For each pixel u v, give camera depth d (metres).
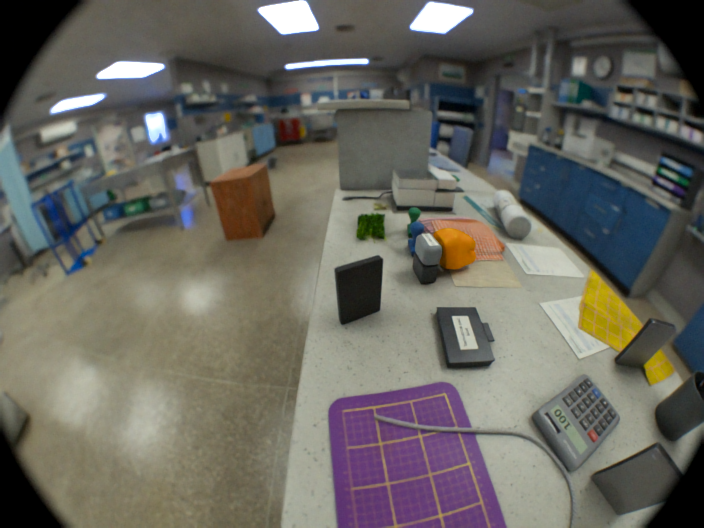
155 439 0.763
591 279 0.480
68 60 1.075
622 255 1.372
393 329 0.401
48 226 2.766
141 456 0.681
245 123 5.558
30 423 0.549
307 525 0.176
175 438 0.789
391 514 0.184
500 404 0.278
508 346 0.355
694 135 0.557
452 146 1.702
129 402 0.878
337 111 0.786
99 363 1.027
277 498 0.657
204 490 0.637
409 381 0.323
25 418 0.528
